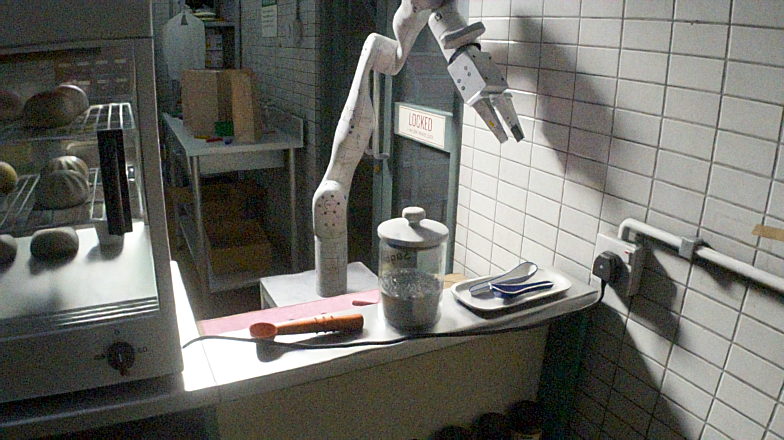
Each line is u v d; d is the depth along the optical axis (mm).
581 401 1037
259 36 2892
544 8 998
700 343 781
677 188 795
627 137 871
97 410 591
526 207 1128
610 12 860
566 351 1018
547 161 1054
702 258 767
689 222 782
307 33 2194
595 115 927
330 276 1550
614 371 952
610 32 868
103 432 980
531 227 1122
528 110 1083
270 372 691
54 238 735
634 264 853
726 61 687
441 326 820
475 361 990
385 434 943
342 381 863
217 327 1059
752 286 693
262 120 2463
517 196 1150
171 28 3035
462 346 962
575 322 988
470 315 854
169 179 4481
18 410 567
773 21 611
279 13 2517
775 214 651
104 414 596
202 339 665
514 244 1179
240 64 3384
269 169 2991
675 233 807
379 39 1366
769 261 666
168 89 5099
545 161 1059
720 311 745
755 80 651
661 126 806
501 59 1136
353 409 892
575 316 987
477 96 1007
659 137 813
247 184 3250
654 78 804
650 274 860
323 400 857
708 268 758
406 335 792
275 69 2672
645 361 884
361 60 1390
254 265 2577
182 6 3072
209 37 3300
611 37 867
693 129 755
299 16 2262
